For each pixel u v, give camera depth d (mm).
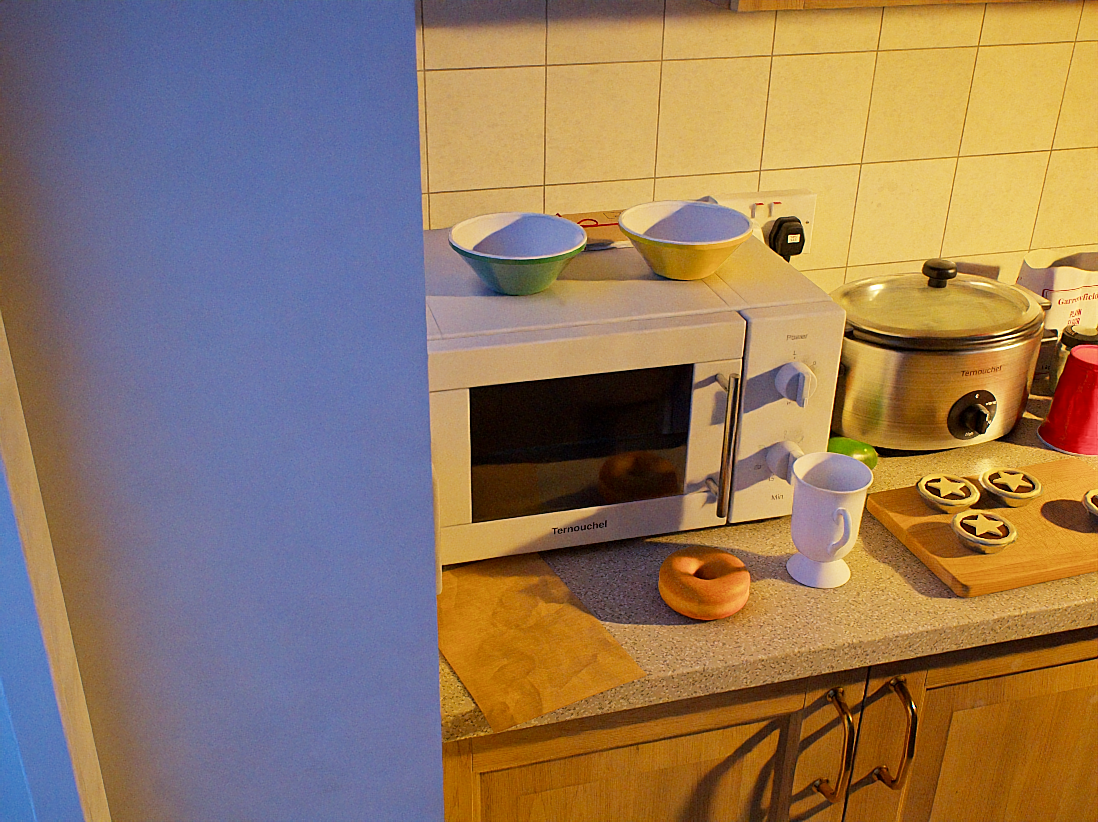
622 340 1181
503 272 1212
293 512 648
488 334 1173
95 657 656
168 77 529
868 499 1377
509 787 1188
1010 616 1216
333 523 658
